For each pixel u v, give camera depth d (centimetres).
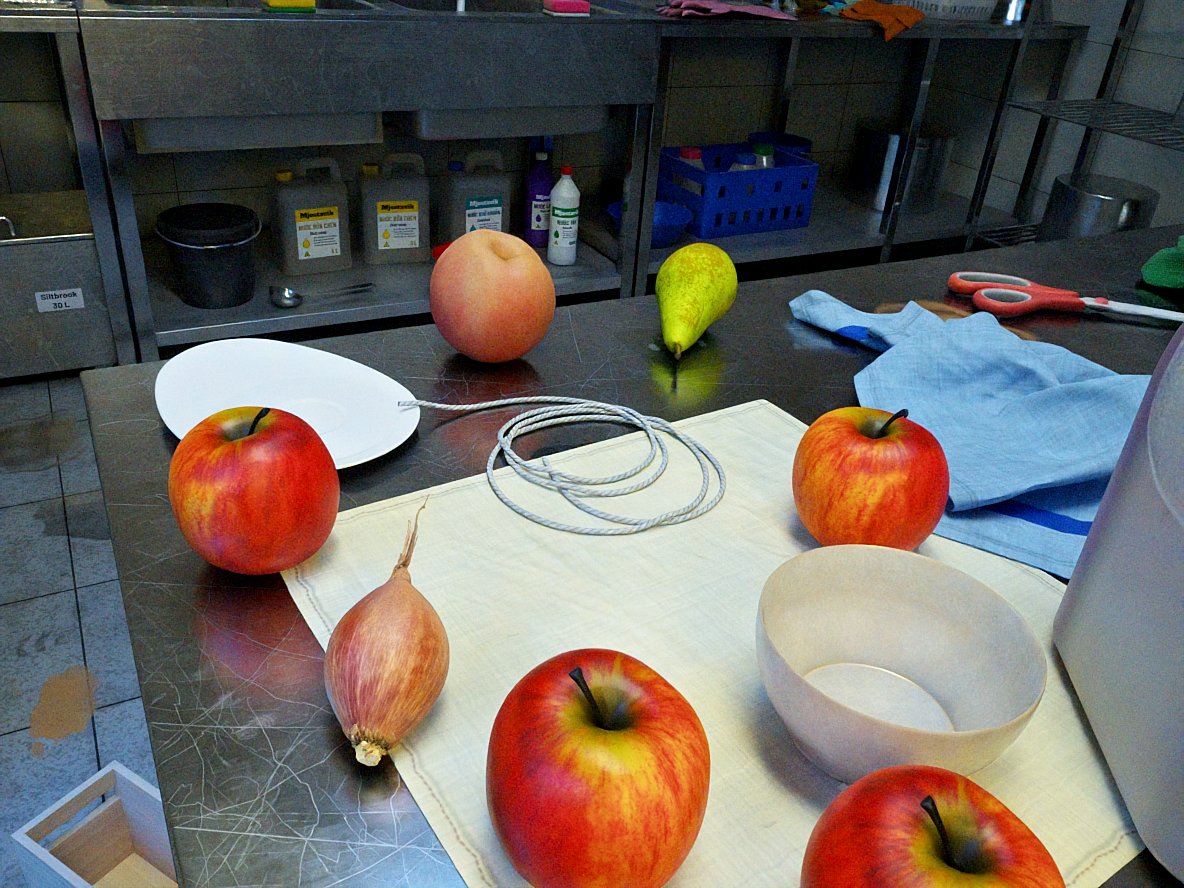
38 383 220.1
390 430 52.3
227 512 38.4
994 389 61.0
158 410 51.5
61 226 210.9
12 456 193.1
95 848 112.8
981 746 30.5
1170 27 295.2
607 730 27.8
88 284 213.4
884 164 331.8
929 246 361.5
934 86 376.1
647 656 39.3
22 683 141.5
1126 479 36.0
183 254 223.1
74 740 133.3
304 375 57.1
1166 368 34.2
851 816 25.9
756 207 301.2
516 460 51.0
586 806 26.0
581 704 28.3
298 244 249.3
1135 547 34.8
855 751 31.3
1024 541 48.5
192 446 39.6
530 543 45.4
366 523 45.8
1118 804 34.4
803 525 48.4
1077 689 38.0
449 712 35.9
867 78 366.9
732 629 41.2
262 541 39.1
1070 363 61.3
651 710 28.3
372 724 32.6
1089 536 38.7
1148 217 286.7
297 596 40.9
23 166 248.7
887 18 271.1
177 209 232.5
